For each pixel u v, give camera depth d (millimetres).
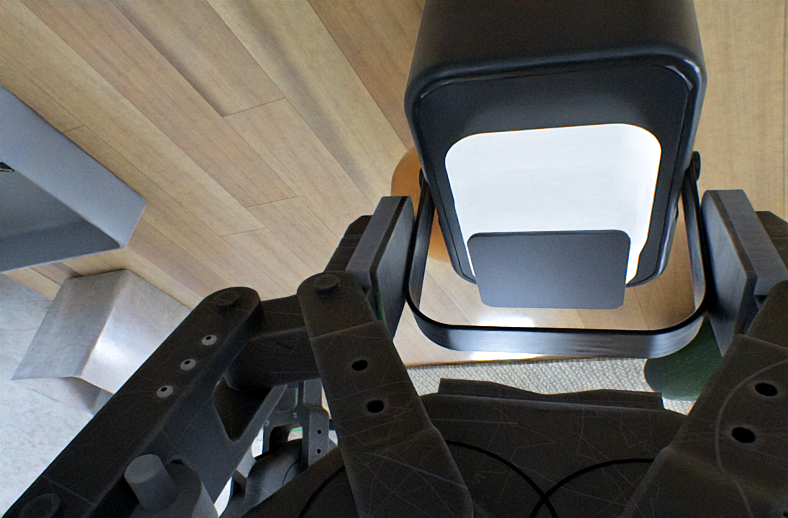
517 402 87
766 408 73
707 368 396
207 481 104
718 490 62
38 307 658
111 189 382
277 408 301
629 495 72
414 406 81
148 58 299
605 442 79
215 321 112
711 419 73
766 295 105
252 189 379
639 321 445
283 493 80
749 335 91
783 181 304
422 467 70
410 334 526
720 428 72
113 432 91
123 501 85
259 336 114
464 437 83
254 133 334
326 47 276
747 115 273
